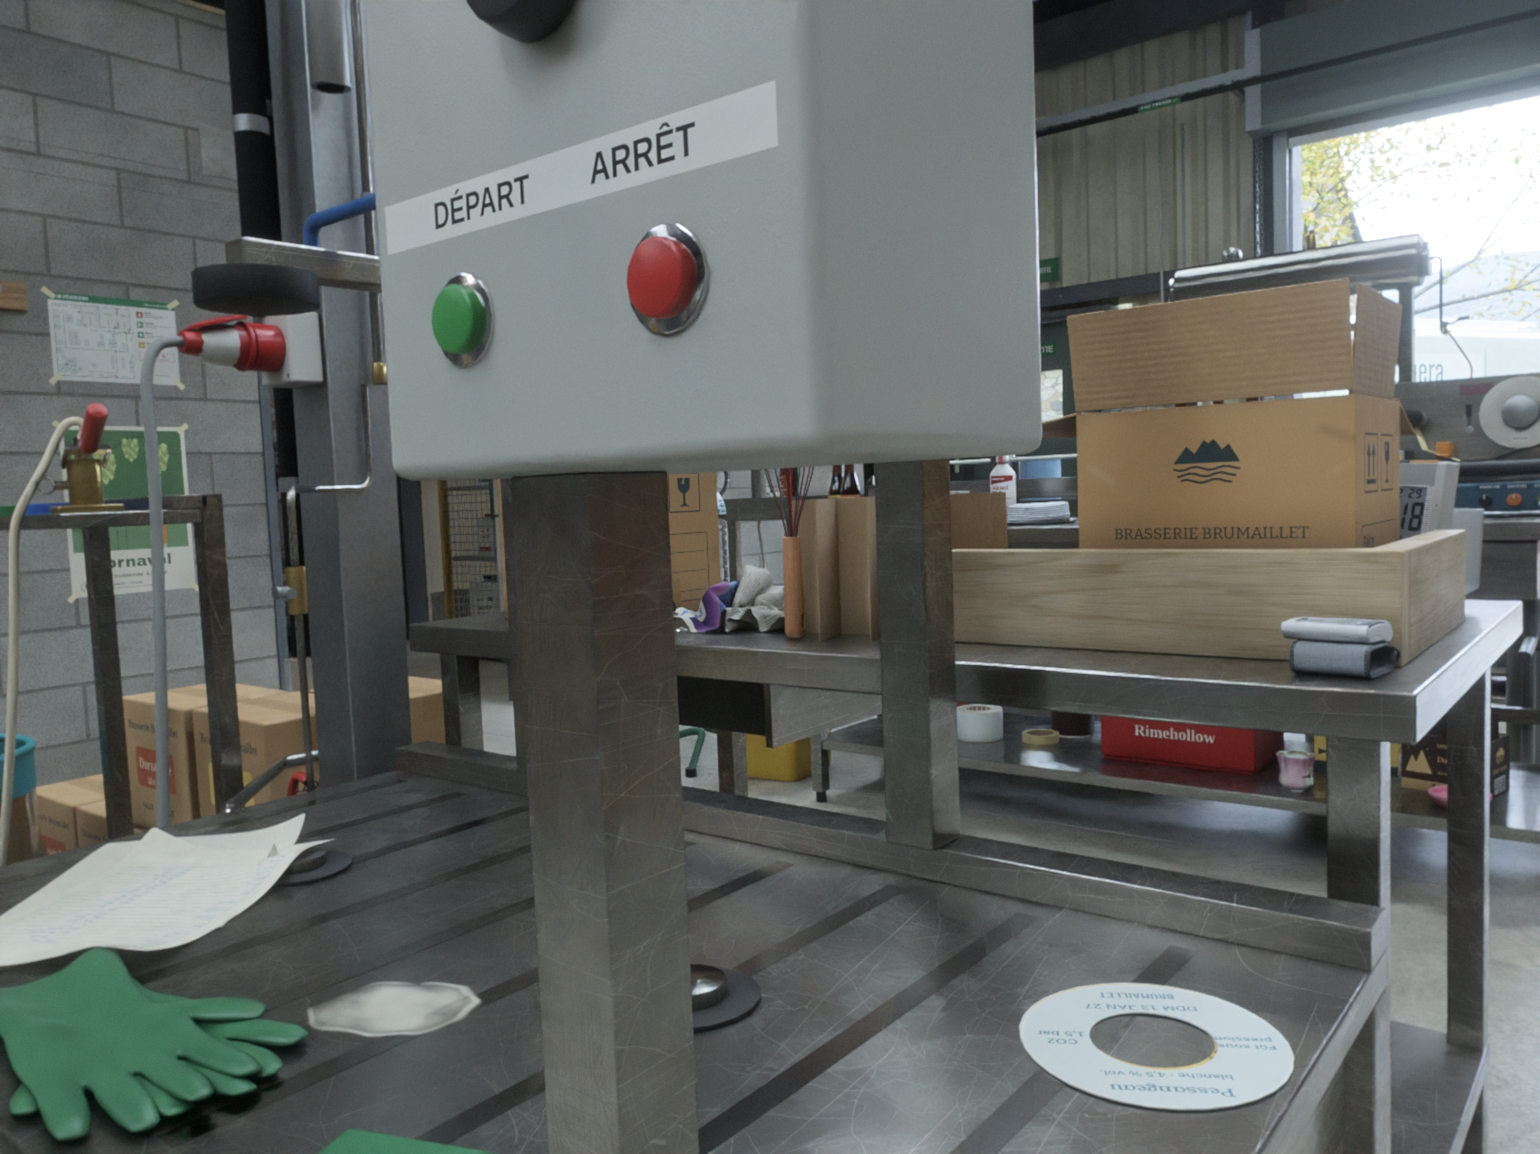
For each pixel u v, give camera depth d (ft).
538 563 1.326
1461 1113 4.199
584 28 1.072
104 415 4.915
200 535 5.318
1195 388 3.609
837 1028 2.462
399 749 5.025
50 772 12.880
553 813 1.347
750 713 5.043
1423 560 3.434
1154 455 3.725
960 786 12.154
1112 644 3.726
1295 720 3.019
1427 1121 4.156
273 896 3.454
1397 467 3.834
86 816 7.573
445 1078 2.316
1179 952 2.777
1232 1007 2.469
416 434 1.288
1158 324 3.628
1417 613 3.370
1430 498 4.294
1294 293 3.367
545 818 1.356
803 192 0.935
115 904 3.429
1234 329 3.494
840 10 0.952
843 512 4.417
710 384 1.011
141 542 13.601
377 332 5.451
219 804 5.421
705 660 4.315
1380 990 2.712
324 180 5.315
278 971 2.889
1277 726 3.049
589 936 1.324
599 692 1.285
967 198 1.122
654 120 1.025
